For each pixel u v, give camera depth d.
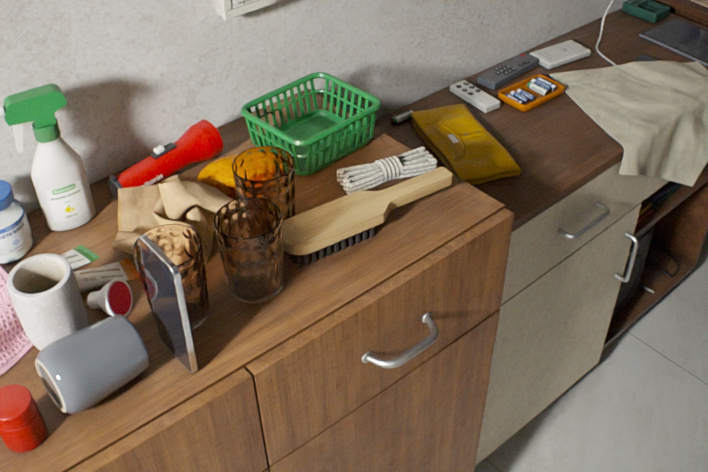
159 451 0.864
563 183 1.379
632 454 1.839
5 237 1.033
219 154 1.255
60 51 1.060
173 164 1.179
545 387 1.798
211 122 1.305
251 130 1.228
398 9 1.461
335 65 1.428
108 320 0.874
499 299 1.232
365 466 1.214
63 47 1.060
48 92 0.993
